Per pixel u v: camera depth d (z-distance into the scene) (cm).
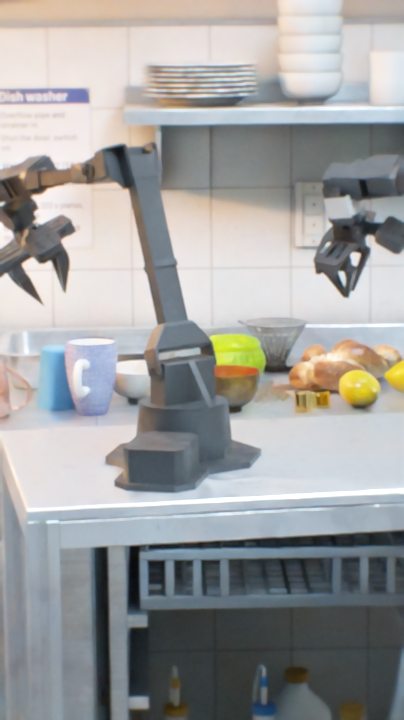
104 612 379.4
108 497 254.1
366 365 342.5
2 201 302.1
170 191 370.4
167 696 388.3
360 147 369.8
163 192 370.4
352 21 365.3
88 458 276.2
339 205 300.4
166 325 271.1
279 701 354.1
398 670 388.6
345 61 366.9
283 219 371.9
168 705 334.7
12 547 294.2
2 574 317.3
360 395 323.2
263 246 372.7
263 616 385.9
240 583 336.6
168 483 256.7
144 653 348.0
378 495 256.0
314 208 369.9
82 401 320.5
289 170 370.3
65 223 308.7
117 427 296.4
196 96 342.7
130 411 325.1
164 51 365.7
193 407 269.3
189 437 263.7
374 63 344.3
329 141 369.5
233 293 374.2
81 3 364.5
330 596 326.3
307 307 375.0
